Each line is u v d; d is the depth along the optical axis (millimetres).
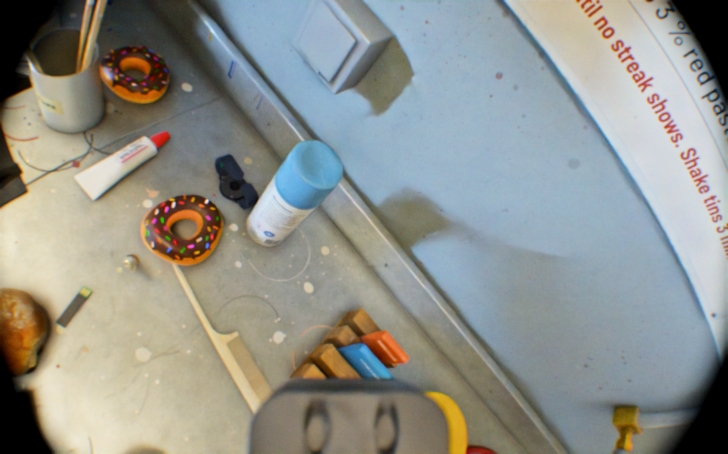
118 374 353
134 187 434
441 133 394
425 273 551
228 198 494
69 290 354
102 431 323
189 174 481
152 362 376
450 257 497
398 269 539
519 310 472
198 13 486
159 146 455
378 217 544
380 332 445
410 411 75
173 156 477
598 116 279
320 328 502
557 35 264
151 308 397
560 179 339
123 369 357
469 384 602
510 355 537
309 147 356
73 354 335
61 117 375
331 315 519
